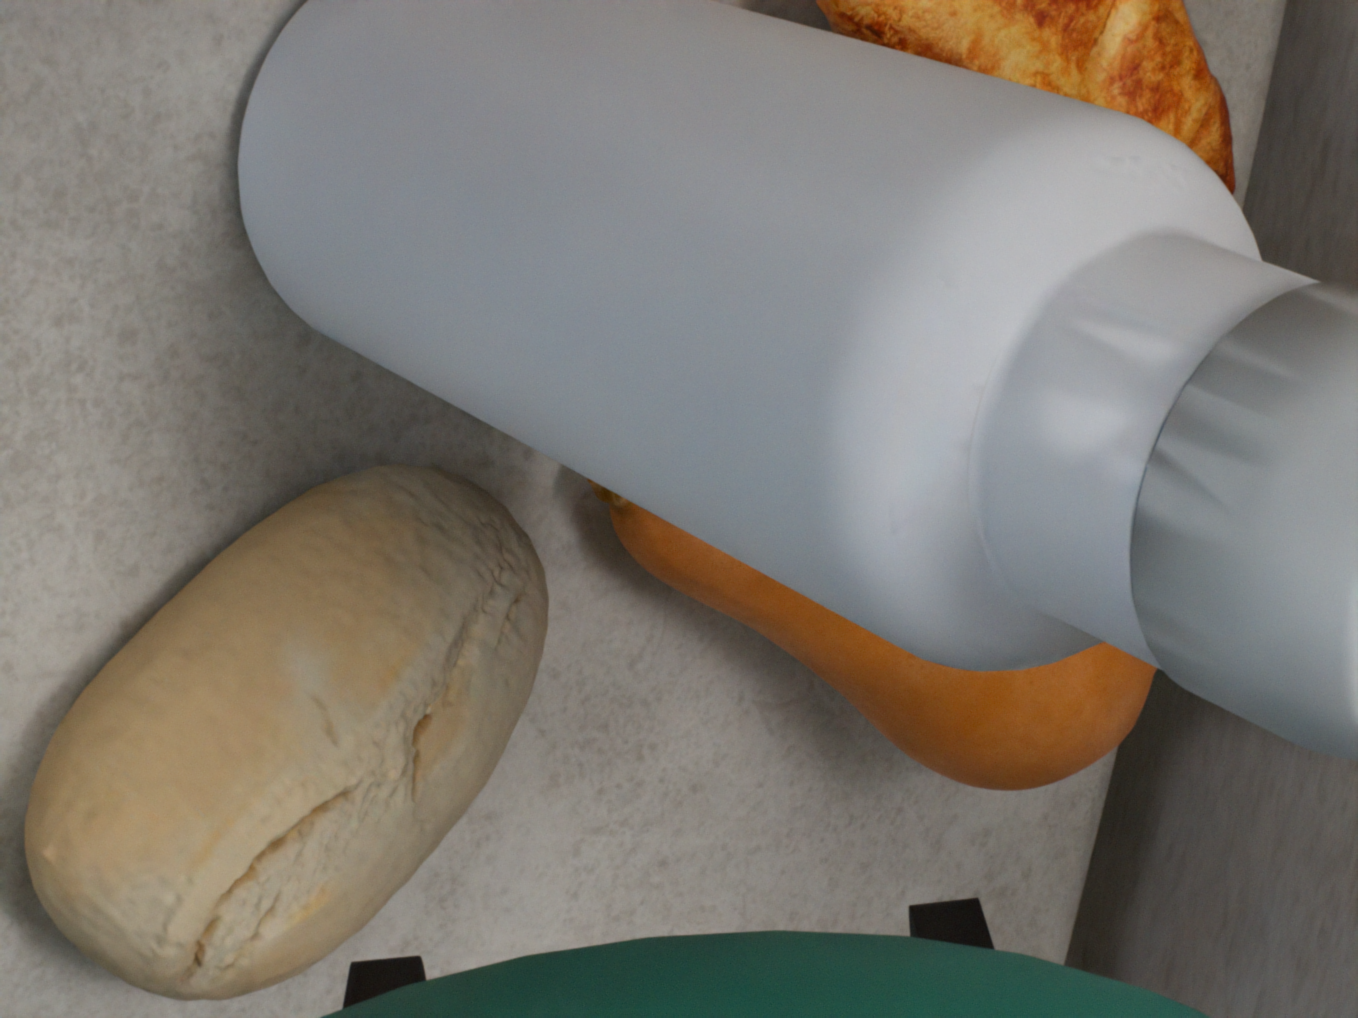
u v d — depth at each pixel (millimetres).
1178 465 268
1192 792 674
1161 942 683
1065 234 293
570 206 338
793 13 473
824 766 540
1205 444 266
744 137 320
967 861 576
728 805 527
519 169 348
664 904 525
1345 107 629
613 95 342
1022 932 596
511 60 362
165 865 403
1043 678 475
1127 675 481
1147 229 298
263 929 414
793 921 549
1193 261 288
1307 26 638
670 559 464
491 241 351
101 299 409
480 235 353
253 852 406
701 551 462
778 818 537
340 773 409
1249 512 260
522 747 490
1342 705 259
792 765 534
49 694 426
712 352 312
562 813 501
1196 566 266
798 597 469
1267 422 261
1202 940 671
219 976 418
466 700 422
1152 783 685
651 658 502
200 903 406
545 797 497
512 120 354
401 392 449
